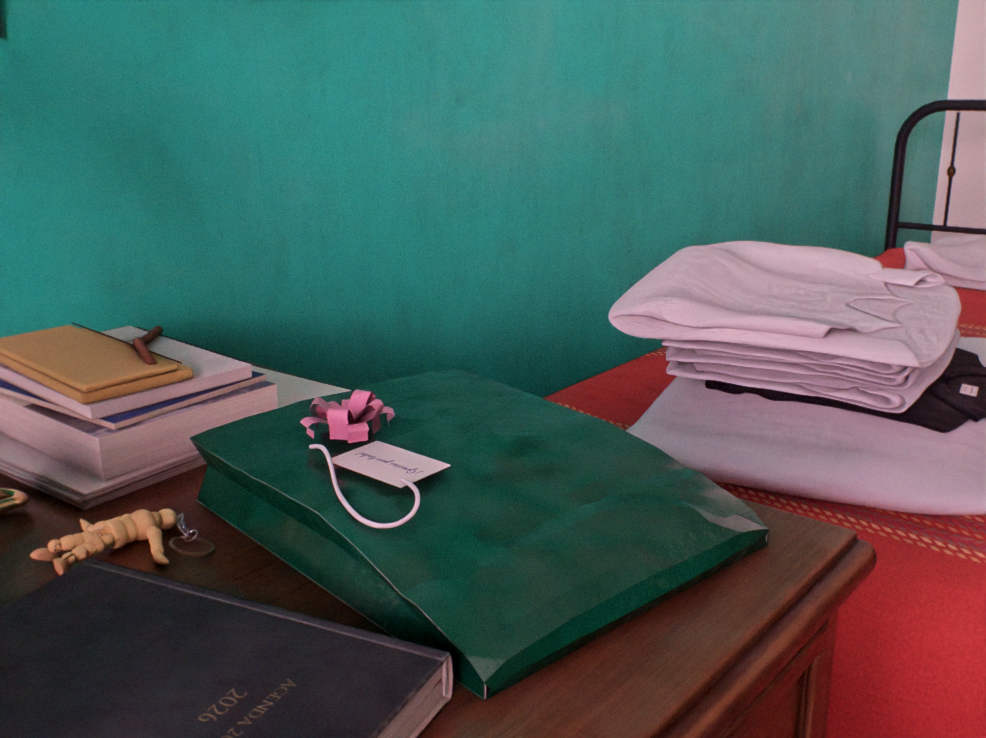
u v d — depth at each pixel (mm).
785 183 2308
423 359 1434
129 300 1053
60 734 432
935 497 1050
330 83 1212
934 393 1230
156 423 761
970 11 3061
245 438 710
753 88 2096
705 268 1299
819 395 1174
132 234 1043
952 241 2542
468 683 505
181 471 784
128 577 566
